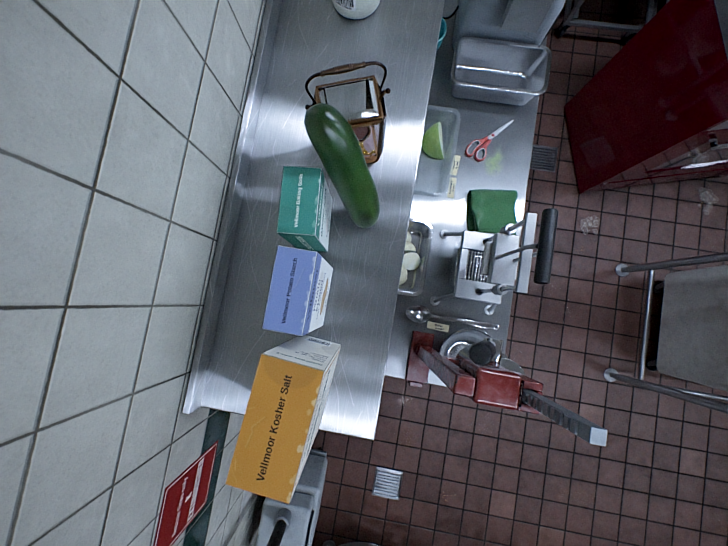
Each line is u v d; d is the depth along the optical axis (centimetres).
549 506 183.1
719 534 177.8
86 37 24.8
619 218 194.7
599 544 180.2
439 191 110.1
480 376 58.3
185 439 50.7
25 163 22.1
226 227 49.9
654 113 142.2
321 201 42.3
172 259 39.9
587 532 181.0
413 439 189.7
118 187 30.0
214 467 64.3
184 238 41.6
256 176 54.0
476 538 183.5
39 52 21.8
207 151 43.5
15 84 20.7
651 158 147.8
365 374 50.4
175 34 34.0
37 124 22.4
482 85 101.9
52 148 23.6
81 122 25.5
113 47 27.2
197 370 48.2
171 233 38.8
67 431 28.9
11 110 20.8
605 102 168.2
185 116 37.8
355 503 188.3
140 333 36.3
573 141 195.4
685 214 193.0
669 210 193.6
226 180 50.0
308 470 111.4
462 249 93.1
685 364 159.8
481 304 106.2
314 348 41.5
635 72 149.1
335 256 52.2
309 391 31.0
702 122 123.4
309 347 41.3
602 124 171.8
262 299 52.2
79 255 27.2
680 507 179.8
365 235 52.2
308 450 37.8
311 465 115.0
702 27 119.8
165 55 33.1
